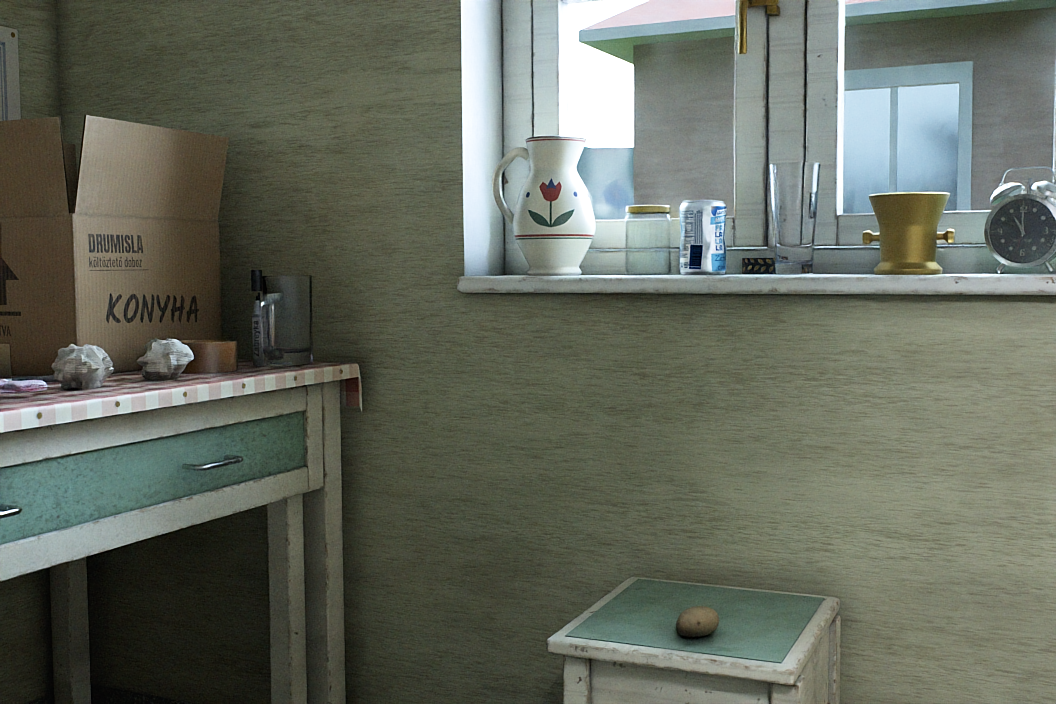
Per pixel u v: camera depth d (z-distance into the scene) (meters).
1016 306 1.608
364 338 2.059
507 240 2.087
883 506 1.701
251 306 2.159
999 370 1.622
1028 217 1.616
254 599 2.200
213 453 1.756
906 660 1.701
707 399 1.802
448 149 1.965
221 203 2.173
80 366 1.598
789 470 1.755
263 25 2.108
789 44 1.856
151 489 1.642
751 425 1.776
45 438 1.465
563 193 1.890
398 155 2.006
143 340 1.905
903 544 1.692
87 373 1.602
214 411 1.745
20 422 1.392
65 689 2.295
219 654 2.245
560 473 1.916
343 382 2.041
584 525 1.903
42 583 2.316
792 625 1.572
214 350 1.840
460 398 1.986
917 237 1.673
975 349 1.634
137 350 1.894
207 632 2.254
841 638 1.739
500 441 1.959
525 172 2.064
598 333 1.872
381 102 2.014
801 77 1.851
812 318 1.726
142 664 2.330
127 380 1.739
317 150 2.076
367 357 2.059
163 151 1.912
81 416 1.475
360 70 2.028
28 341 1.807
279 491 1.889
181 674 2.289
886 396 1.689
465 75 1.956
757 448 1.774
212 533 2.233
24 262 1.800
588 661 1.526
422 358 2.012
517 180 2.072
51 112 2.310
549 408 1.917
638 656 1.477
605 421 1.876
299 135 2.090
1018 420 1.616
